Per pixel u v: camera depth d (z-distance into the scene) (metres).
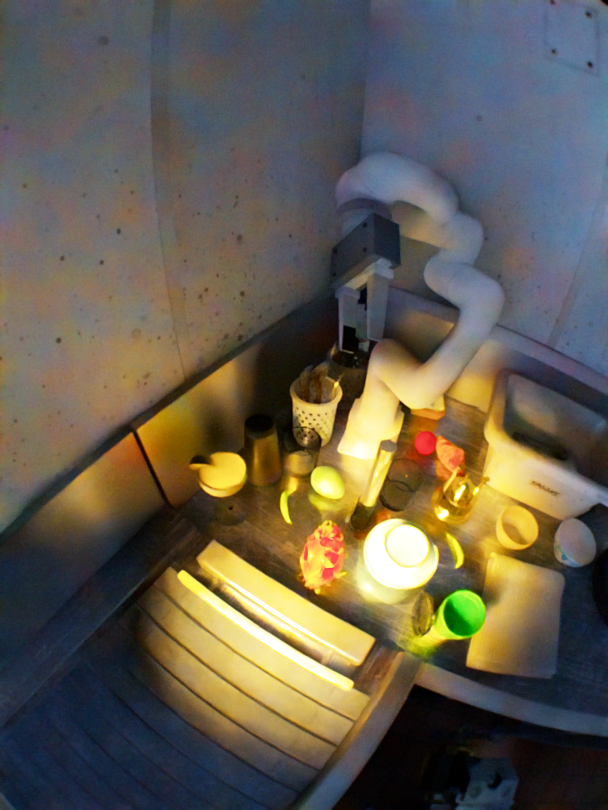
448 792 0.415
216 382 0.596
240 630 0.463
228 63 0.286
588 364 0.658
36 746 0.225
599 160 0.368
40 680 0.308
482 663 0.410
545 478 0.581
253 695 0.383
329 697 0.385
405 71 0.477
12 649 0.323
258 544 0.603
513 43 0.288
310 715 0.362
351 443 0.767
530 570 0.518
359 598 0.529
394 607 0.515
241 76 0.318
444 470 0.749
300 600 0.468
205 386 0.573
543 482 0.591
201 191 0.398
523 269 0.647
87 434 0.413
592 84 0.249
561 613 0.462
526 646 0.416
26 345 0.286
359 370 0.794
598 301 0.561
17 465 0.320
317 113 0.490
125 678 0.372
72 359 0.350
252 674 0.409
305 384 0.698
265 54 0.315
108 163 0.264
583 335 0.632
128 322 0.405
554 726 0.277
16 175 0.184
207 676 0.399
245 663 0.422
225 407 0.654
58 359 0.332
